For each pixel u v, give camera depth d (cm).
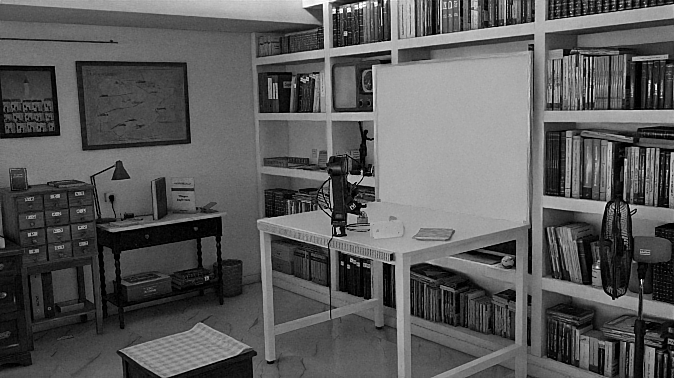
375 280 462.5
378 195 458.6
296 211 553.8
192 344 323.2
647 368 329.5
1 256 399.0
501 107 369.9
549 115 355.2
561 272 361.9
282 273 577.4
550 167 360.2
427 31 418.6
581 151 345.3
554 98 354.2
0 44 451.1
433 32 416.4
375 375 388.2
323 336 455.3
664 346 329.7
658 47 336.7
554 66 352.2
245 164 582.7
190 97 543.9
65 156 484.6
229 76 565.2
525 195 363.5
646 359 329.5
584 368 357.5
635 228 357.6
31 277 443.9
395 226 336.3
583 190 347.1
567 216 381.3
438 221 377.7
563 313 364.6
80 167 492.1
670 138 310.0
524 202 364.5
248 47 574.7
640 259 286.0
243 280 590.1
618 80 325.7
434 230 342.8
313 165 563.4
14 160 462.9
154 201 495.2
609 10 325.8
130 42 508.2
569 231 355.3
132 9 429.0
